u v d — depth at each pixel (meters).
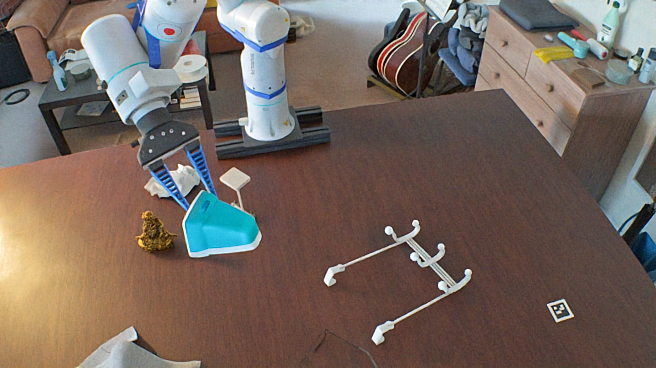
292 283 1.143
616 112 1.758
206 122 2.782
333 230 1.260
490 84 2.338
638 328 1.000
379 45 2.980
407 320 1.063
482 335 1.025
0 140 2.965
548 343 0.998
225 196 1.357
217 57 3.605
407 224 1.268
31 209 1.331
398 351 1.008
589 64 1.782
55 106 2.493
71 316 1.072
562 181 1.371
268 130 1.445
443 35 2.853
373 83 3.244
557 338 1.005
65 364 0.979
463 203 1.318
